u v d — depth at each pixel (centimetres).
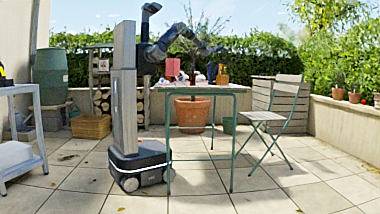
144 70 144.5
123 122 135.1
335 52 273.7
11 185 122.1
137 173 137.9
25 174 142.6
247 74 382.0
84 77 353.2
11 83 118.5
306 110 286.1
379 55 190.8
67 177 150.0
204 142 254.0
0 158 112.4
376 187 127.0
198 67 385.9
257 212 119.0
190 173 173.6
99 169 170.6
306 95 282.4
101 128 248.6
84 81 356.3
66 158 185.3
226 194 141.4
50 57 255.8
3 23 199.1
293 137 273.0
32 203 108.3
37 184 131.9
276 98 278.4
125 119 135.6
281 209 120.0
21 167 125.0
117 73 136.3
